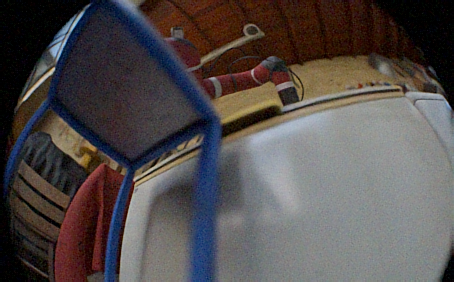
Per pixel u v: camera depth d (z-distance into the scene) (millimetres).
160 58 137
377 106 177
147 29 94
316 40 1233
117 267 446
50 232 256
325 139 222
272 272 173
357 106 207
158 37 117
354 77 1076
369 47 861
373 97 186
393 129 144
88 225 388
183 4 674
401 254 77
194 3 699
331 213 170
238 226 233
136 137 294
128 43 107
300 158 233
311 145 232
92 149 1113
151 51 123
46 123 522
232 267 203
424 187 76
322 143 222
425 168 79
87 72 112
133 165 355
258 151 286
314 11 693
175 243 281
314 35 1148
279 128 287
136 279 291
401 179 116
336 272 129
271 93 1637
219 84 525
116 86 170
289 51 1553
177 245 276
